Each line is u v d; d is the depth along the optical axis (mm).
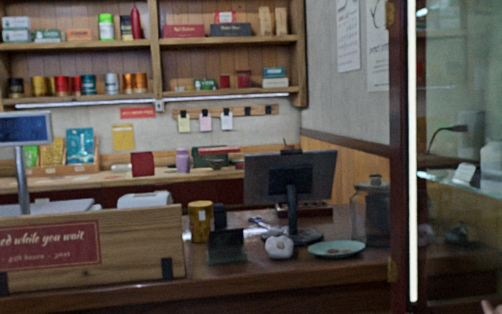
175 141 3156
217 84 3139
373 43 1958
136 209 1092
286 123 3241
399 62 888
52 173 2930
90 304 1082
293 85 3137
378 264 1164
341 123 2425
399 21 879
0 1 2847
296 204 1358
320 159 1358
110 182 2678
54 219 1070
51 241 1074
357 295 1185
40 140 1255
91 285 1098
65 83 2835
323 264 1169
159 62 2862
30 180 2816
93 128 3078
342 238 1376
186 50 3089
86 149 3002
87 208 1390
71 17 2975
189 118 3152
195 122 3160
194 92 2913
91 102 2865
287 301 1162
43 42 2768
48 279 1083
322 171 1386
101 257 1093
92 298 1081
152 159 2739
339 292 1178
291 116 3240
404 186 908
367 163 2079
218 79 3137
